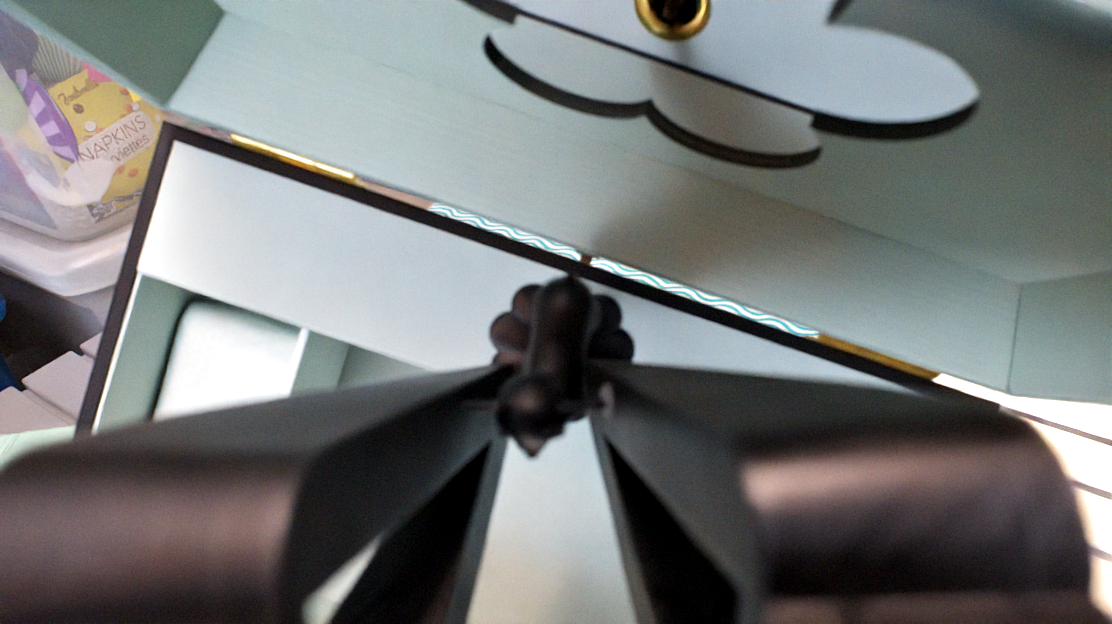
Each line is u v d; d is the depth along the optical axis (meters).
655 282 0.758
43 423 0.642
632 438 0.079
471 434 0.089
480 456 0.099
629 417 0.080
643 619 0.081
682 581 0.081
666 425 0.062
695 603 0.078
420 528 0.089
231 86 0.142
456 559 0.084
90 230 1.221
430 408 0.071
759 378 0.073
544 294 0.101
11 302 1.280
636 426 0.076
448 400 0.078
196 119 0.147
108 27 0.119
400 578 0.082
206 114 0.145
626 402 0.081
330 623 0.078
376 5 0.110
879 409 0.050
